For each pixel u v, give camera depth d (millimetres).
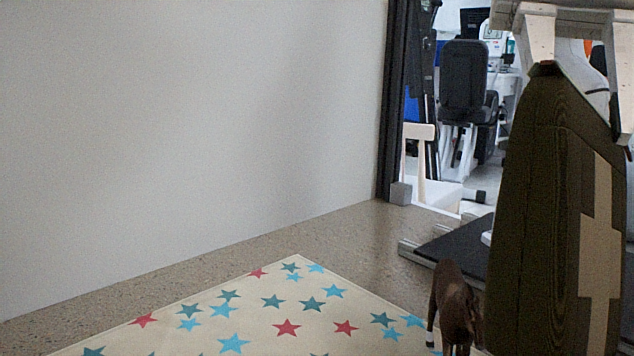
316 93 918
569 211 240
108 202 655
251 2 774
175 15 683
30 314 607
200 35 716
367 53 1013
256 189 845
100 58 619
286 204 906
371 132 1070
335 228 920
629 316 622
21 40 558
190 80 715
